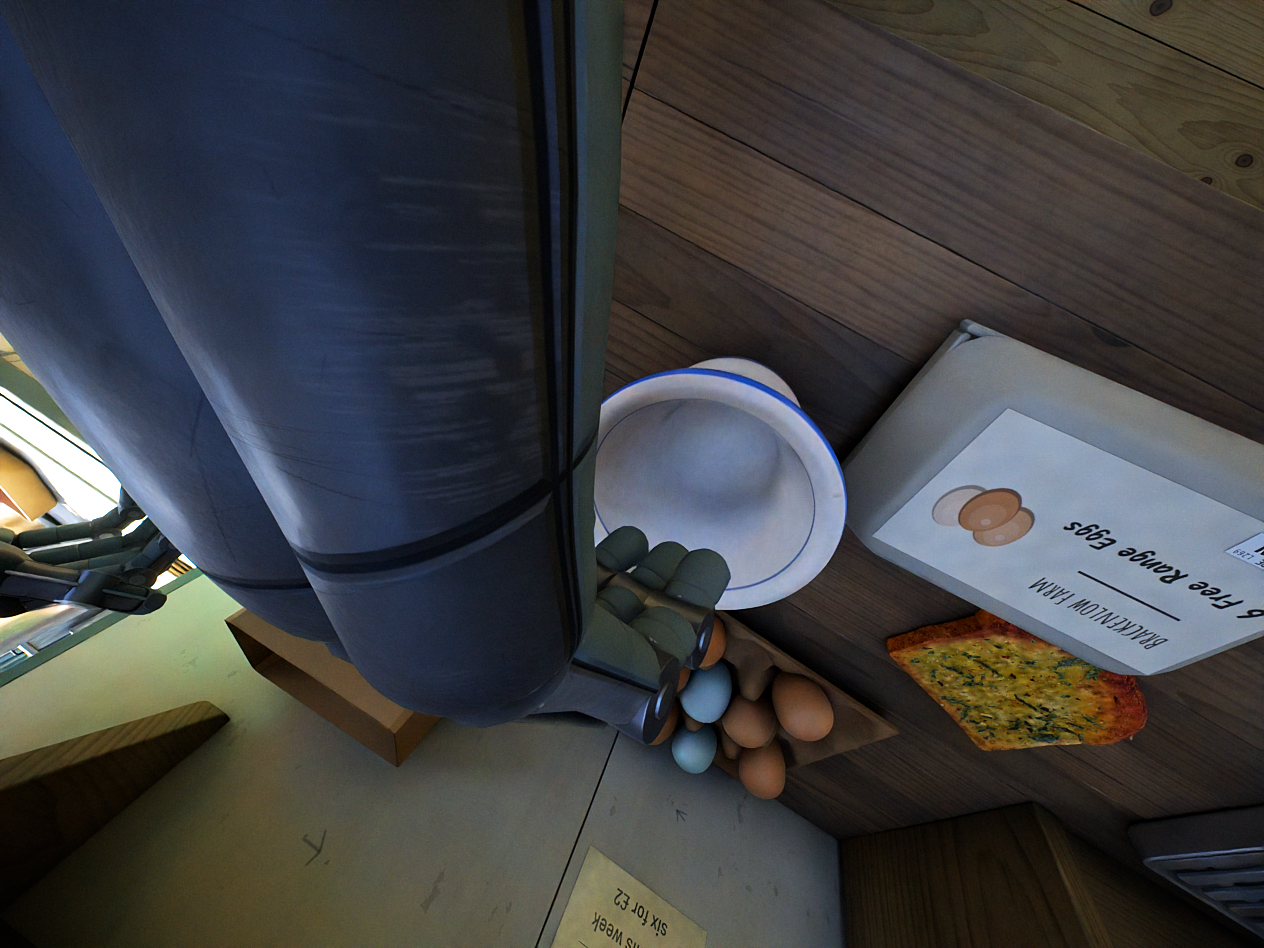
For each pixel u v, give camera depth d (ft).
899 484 0.565
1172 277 0.528
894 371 0.697
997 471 0.503
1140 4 1.992
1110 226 0.526
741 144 0.622
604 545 0.489
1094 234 0.535
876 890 1.300
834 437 0.790
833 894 1.402
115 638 1.175
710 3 0.559
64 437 1.538
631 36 0.607
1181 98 2.081
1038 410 0.458
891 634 0.972
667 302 0.779
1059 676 0.820
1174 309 0.542
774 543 0.613
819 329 0.707
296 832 1.042
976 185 0.552
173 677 1.163
